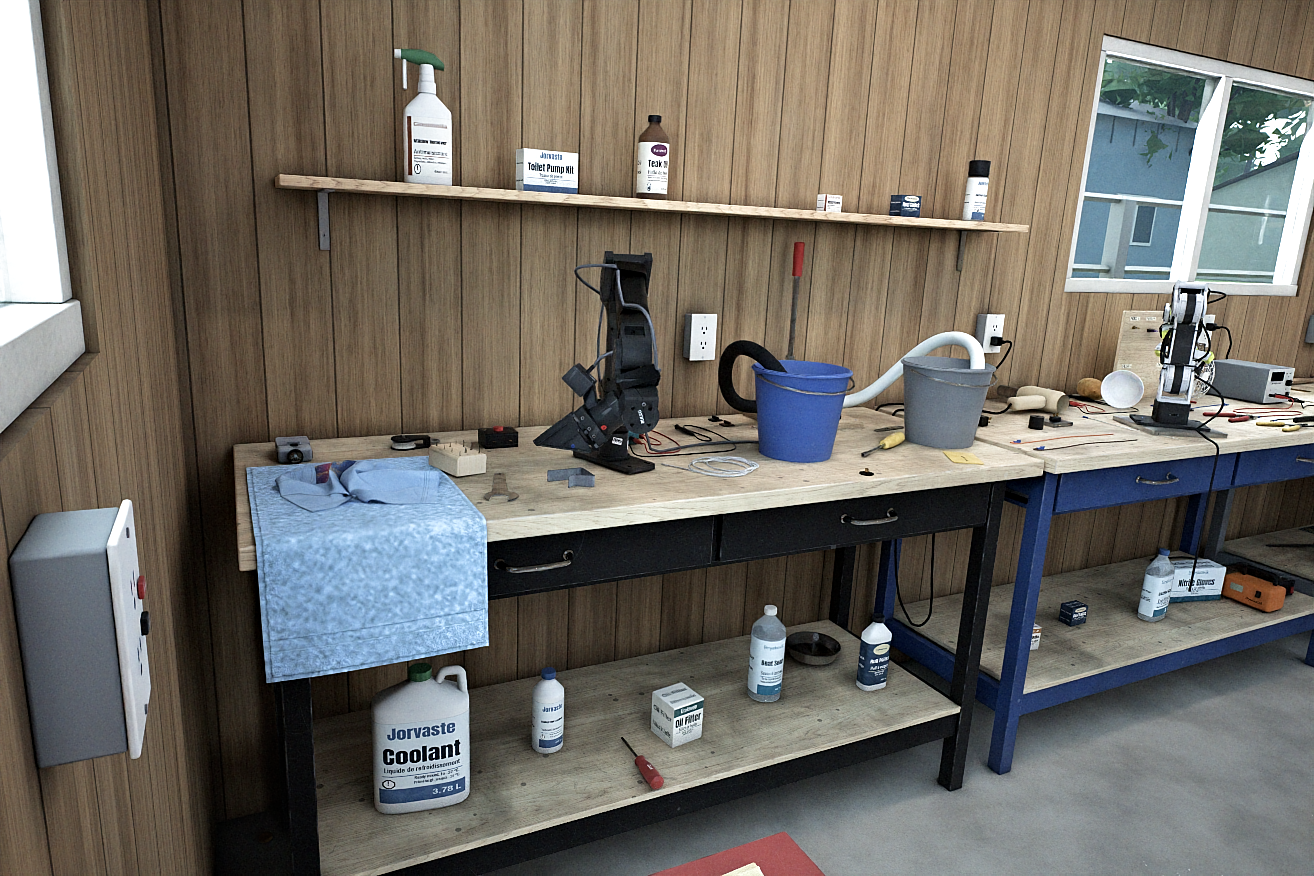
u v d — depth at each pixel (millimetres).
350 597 1310
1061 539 3112
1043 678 2302
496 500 1500
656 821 1789
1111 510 3206
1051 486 2099
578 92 1952
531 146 1933
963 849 1987
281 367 1804
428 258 1887
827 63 2226
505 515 1423
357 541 1298
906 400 2099
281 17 1660
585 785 1767
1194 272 3128
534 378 2062
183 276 1686
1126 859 1979
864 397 2324
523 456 1802
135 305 1020
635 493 1579
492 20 1834
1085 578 3033
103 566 415
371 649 1343
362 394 1890
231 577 1855
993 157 2552
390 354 1898
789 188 2260
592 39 1939
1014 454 2024
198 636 1780
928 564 2827
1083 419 2500
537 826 1647
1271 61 3028
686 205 1960
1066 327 2865
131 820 714
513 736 1927
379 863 1525
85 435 625
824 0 2180
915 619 2633
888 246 2452
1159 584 2658
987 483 1990
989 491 2000
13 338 485
